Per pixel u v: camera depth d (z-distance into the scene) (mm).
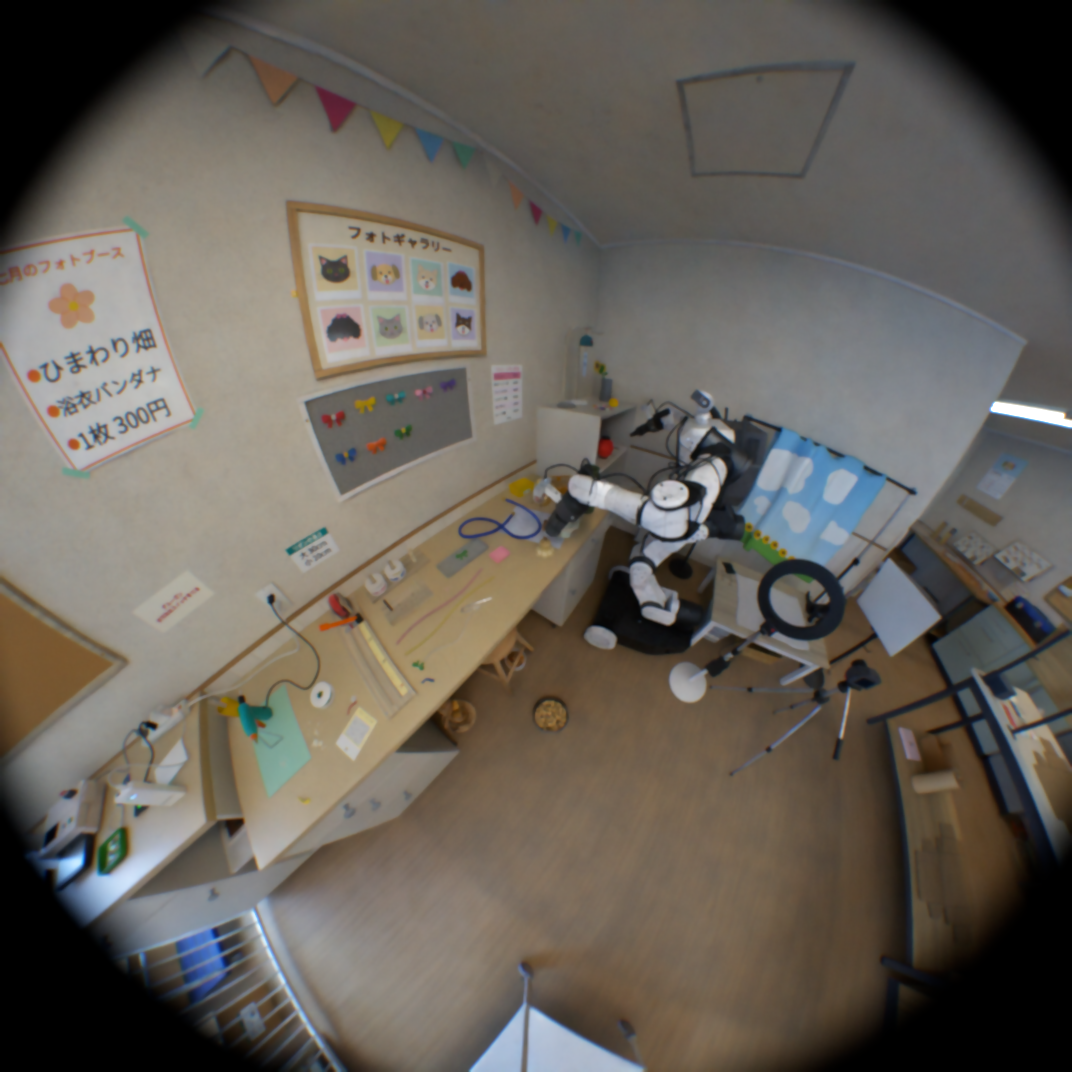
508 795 632
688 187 376
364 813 281
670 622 1137
